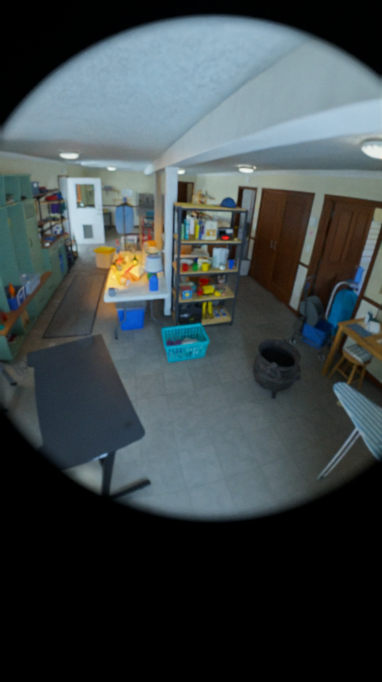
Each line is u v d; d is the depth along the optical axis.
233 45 0.500
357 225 3.432
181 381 2.395
